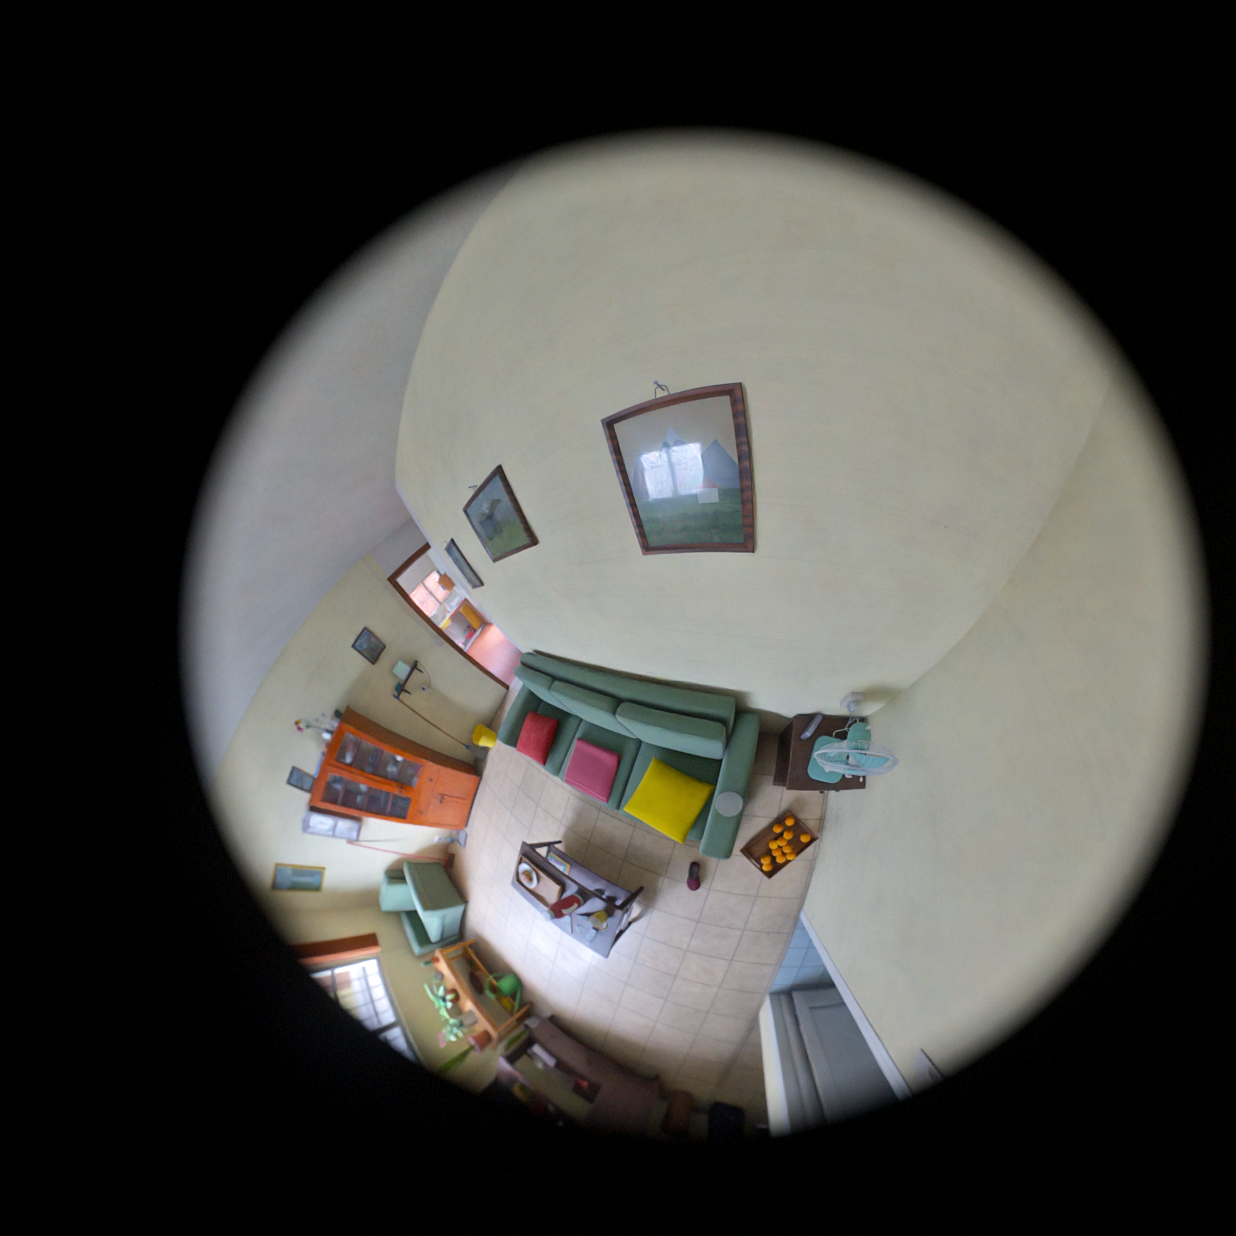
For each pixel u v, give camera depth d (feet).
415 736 2.370
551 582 2.032
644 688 3.137
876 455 0.538
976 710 0.694
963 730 0.788
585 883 2.076
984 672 0.682
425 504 1.100
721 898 2.068
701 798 2.701
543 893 1.304
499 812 3.347
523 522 1.332
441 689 3.776
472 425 0.507
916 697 1.676
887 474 0.583
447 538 1.696
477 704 5.271
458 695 4.467
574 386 0.498
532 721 3.885
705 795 2.746
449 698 4.062
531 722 3.862
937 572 0.809
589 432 0.769
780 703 3.047
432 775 2.196
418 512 1.207
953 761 0.775
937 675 1.355
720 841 2.014
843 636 1.615
